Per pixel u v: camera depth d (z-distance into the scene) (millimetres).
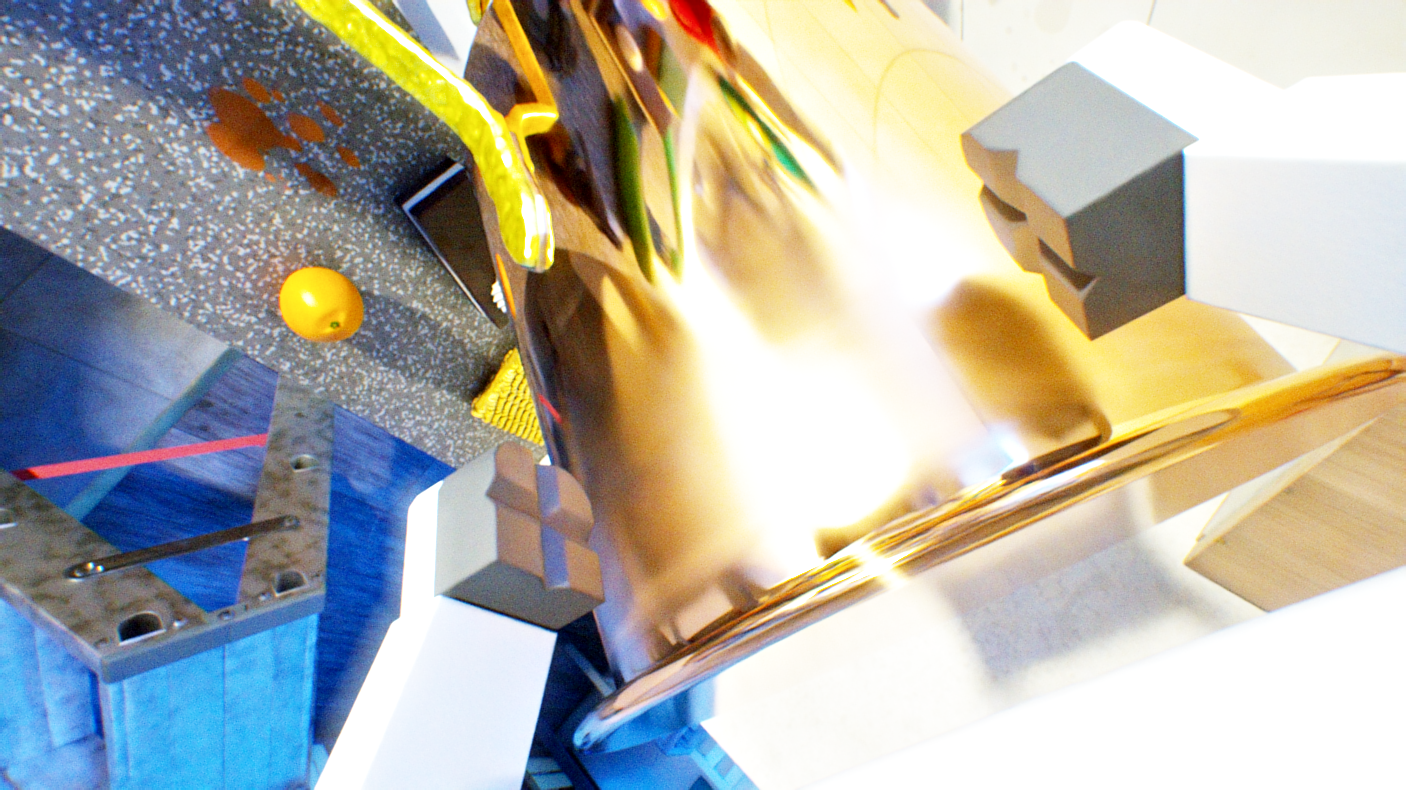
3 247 1003
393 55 120
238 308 423
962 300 71
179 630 675
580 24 110
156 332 1192
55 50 314
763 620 59
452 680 68
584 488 95
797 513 68
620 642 89
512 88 119
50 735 882
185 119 358
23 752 868
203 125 365
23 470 837
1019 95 57
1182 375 66
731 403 76
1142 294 57
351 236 450
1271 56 452
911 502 63
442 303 527
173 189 370
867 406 68
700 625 73
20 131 319
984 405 65
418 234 483
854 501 66
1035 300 70
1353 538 312
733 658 61
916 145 83
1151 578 467
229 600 1575
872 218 77
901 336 70
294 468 963
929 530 54
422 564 72
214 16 346
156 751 738
